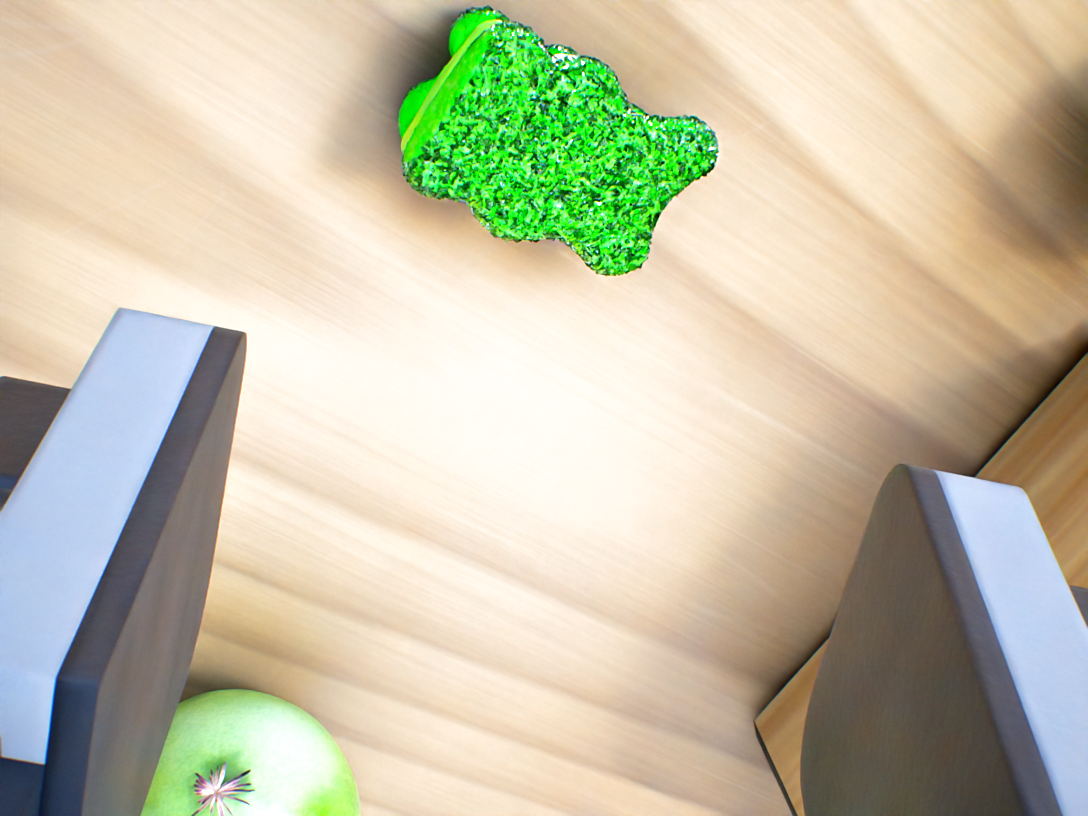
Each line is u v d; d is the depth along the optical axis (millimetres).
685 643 233
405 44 177
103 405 90
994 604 91
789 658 239
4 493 89
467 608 220
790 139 194
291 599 212
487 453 207
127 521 81
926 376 218
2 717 71
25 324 183
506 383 203
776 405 214
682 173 181
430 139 170
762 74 189
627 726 239
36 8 165
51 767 72
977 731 84
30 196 176
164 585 87
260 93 176
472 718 231
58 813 73
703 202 196
